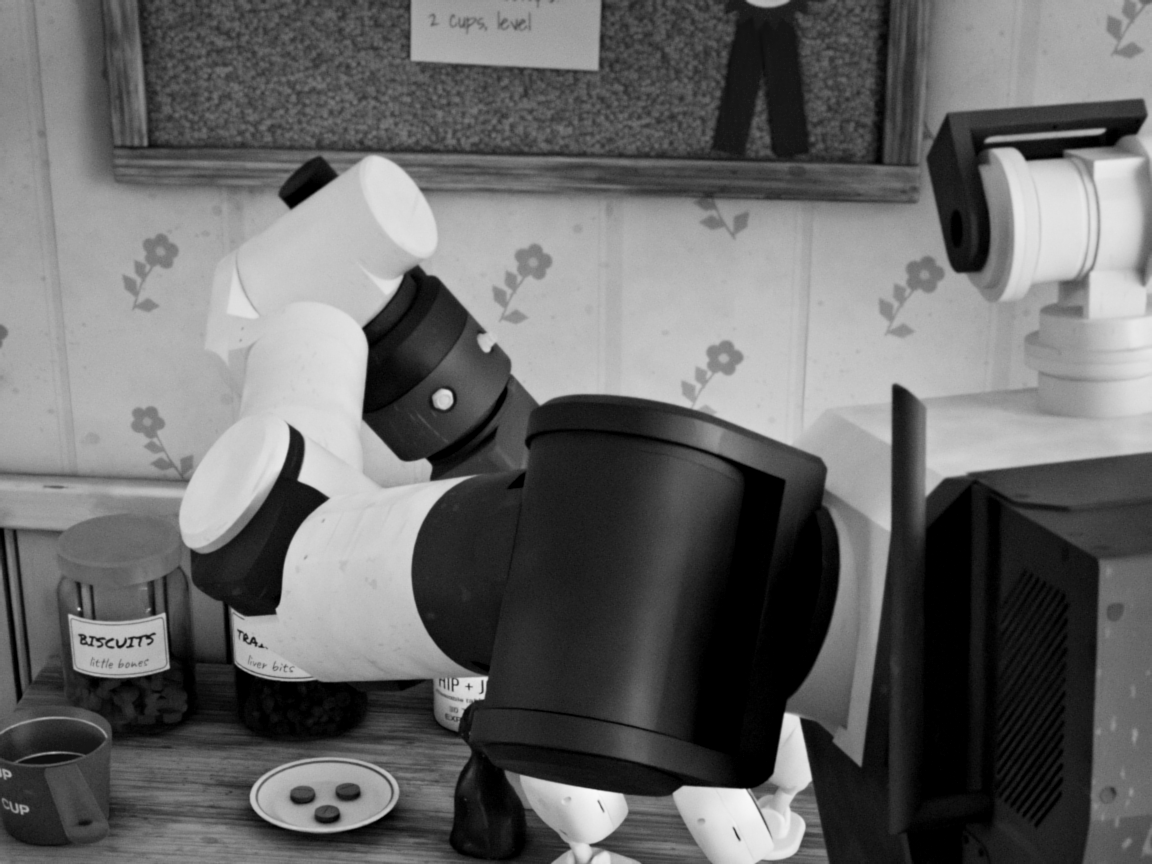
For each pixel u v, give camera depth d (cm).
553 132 180.2
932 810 107.0
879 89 174.6
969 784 109.4
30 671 210.3
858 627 109.6
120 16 181.0
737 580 111.1
